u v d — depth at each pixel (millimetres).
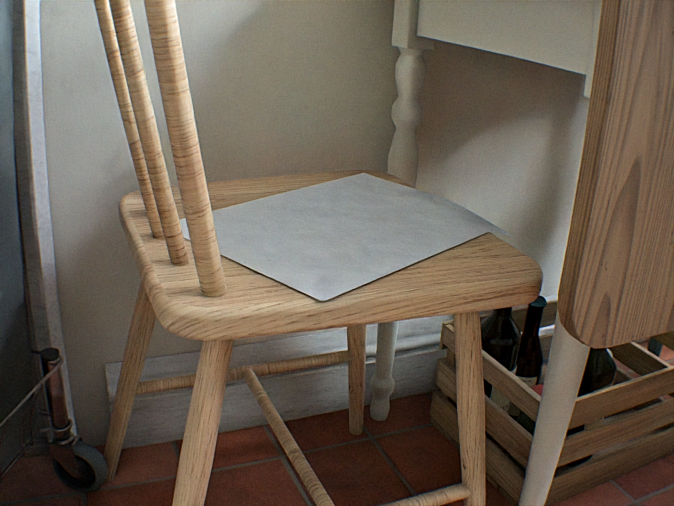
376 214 805
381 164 1095
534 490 792
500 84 1127
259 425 1162
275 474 1049
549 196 1256
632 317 640
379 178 946
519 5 737
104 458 981
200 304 573
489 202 1205
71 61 860
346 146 1060
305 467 802
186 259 646
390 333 1130
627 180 572
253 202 819
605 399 955
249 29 937
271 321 582
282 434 862
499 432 1015
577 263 587
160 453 1075
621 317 633
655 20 523
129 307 1016
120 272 991
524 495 805
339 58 1004
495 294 649
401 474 1066
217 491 1003
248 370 994
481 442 760
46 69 850
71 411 1024
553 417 749
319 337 1163
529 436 958
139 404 1058
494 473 1035
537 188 1237
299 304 588
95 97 889
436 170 1139
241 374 995
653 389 1005
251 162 1010
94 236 957
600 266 595
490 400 1042
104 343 1021
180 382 961
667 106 561
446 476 1063
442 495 768
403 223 782
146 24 881
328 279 630
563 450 955
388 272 651
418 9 936
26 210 890
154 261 649
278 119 1002
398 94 1001
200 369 619
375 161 1089
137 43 554
